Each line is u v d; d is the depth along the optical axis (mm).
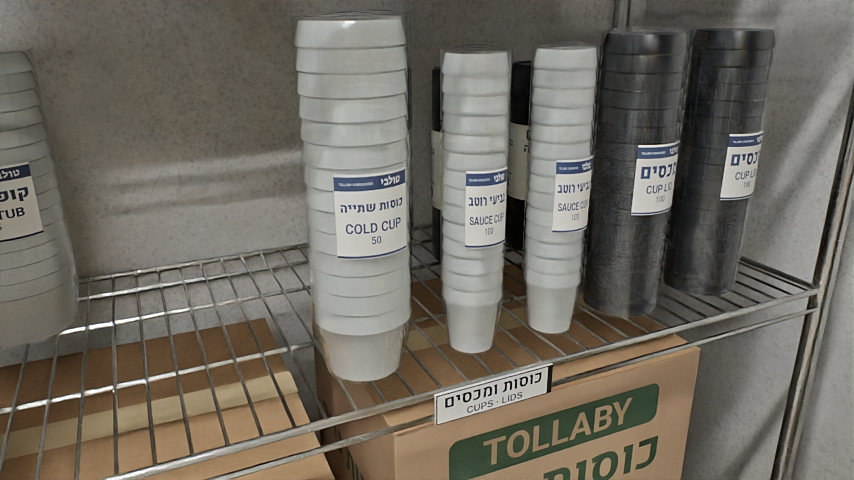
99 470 624
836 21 822
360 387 737
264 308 989
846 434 892
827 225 793
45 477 615
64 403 729
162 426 687
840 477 910
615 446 778
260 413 707
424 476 671
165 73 833
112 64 805
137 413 709
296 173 945
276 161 927
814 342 838
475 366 755
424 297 932
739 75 695
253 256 956
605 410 751
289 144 927
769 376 992
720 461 1108
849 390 879
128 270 889
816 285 818
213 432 677
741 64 691
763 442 1021
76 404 727
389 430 594
